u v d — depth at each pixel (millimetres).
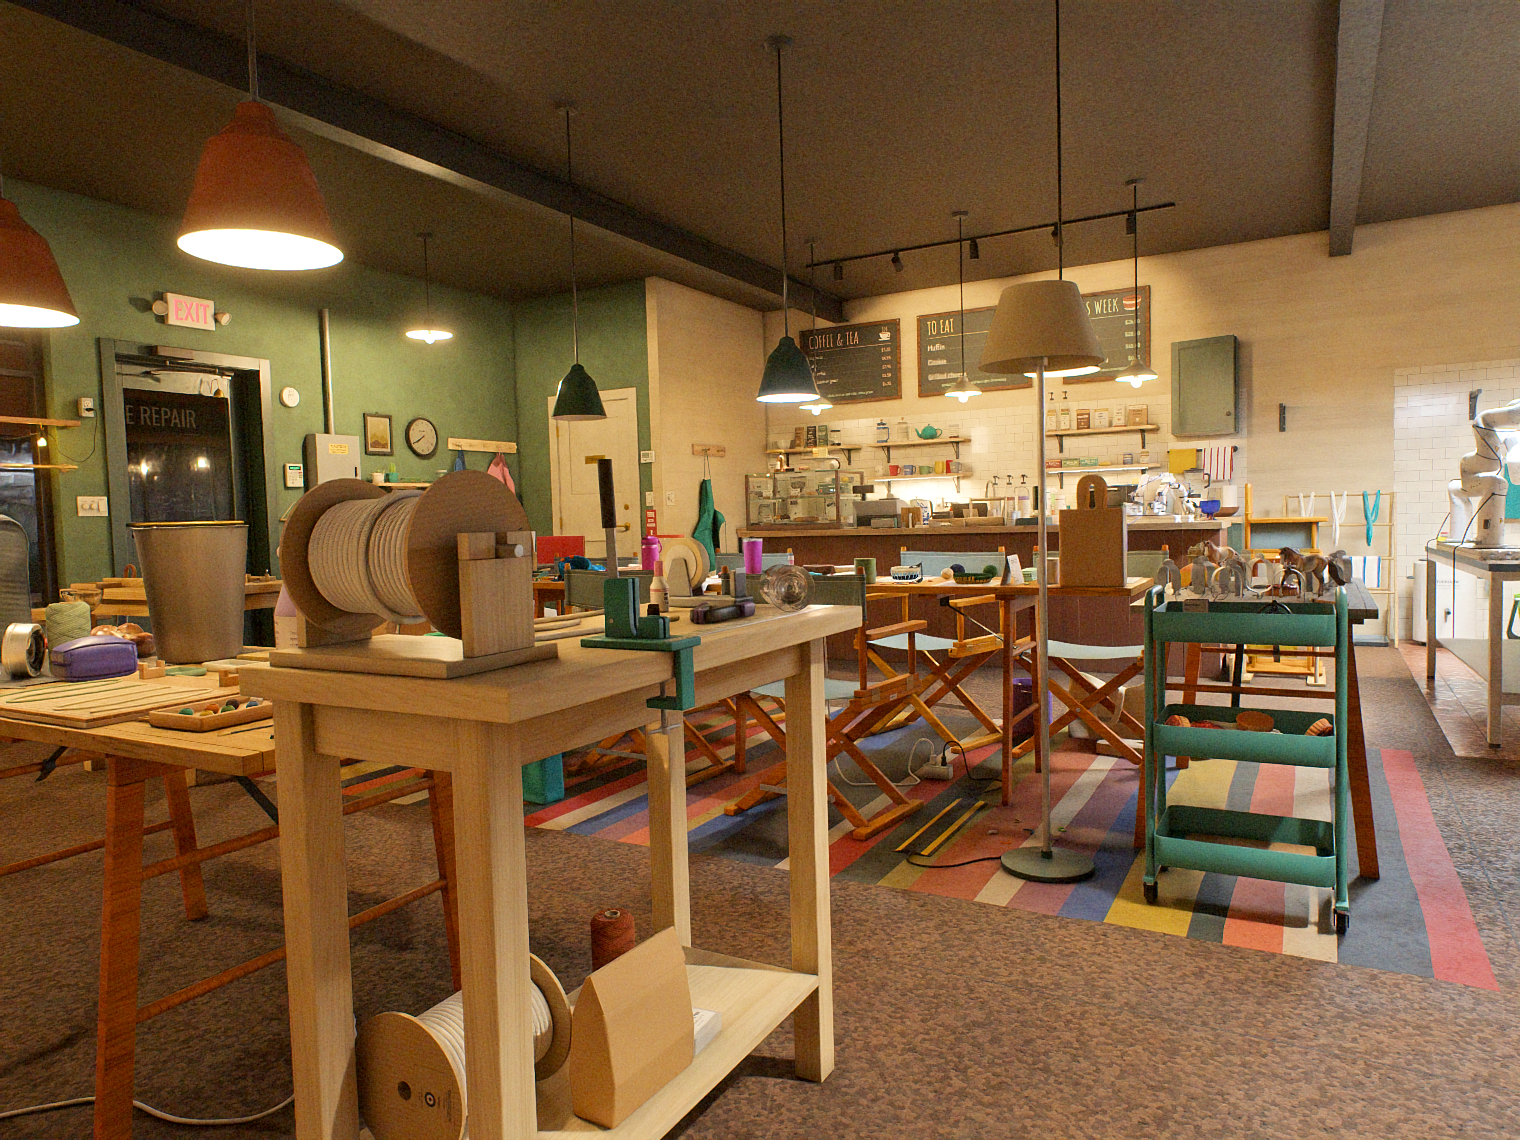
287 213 1684
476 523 1161
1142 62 4424
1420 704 4907
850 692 3290
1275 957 2231
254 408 6725
